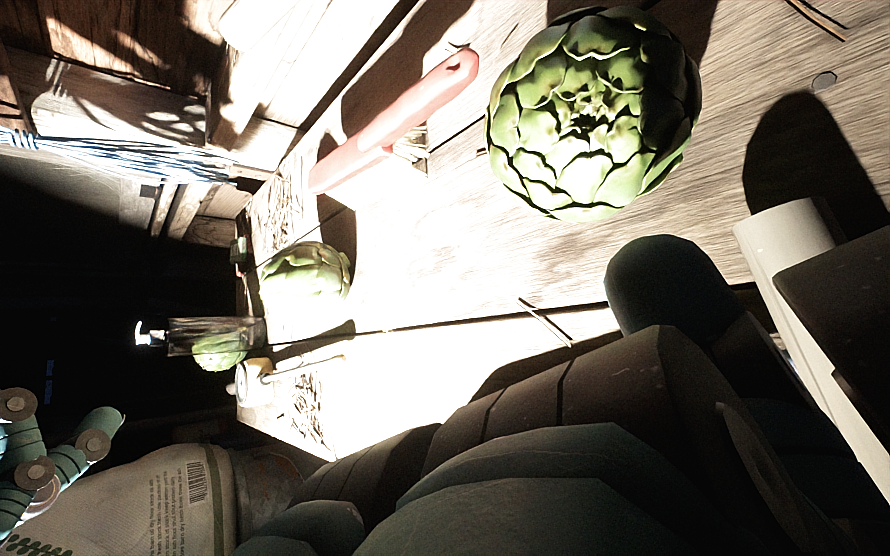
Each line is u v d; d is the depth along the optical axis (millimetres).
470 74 231
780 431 77
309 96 679
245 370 682
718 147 190
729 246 185
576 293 246
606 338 230
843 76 158
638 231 218
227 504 818
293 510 52
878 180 150
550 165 158
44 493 309
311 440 556
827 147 161
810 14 164
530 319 272
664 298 102
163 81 608
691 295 99
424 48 380
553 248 260
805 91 167
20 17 479
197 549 754
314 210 578
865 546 56
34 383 7949
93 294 1925
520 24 288
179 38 529
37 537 664
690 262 103
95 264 1390
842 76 158
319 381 542
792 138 169
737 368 87
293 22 412
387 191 423
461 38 339
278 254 435
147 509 743
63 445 347
